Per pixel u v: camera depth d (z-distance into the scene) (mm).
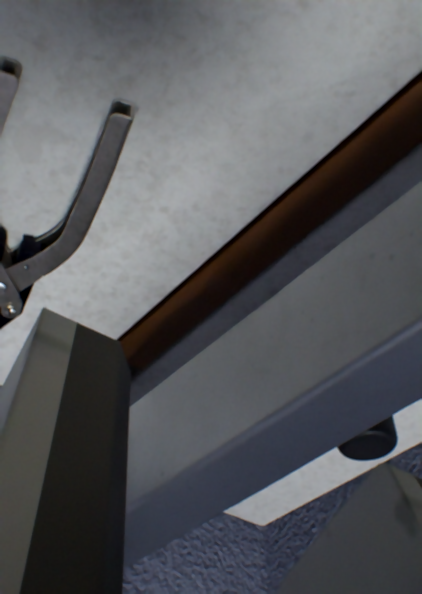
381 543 65
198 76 267
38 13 249
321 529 558
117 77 267
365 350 224
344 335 235
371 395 237
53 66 263
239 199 309
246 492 282
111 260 334
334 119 281
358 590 65
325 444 258
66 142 287
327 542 73
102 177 284
